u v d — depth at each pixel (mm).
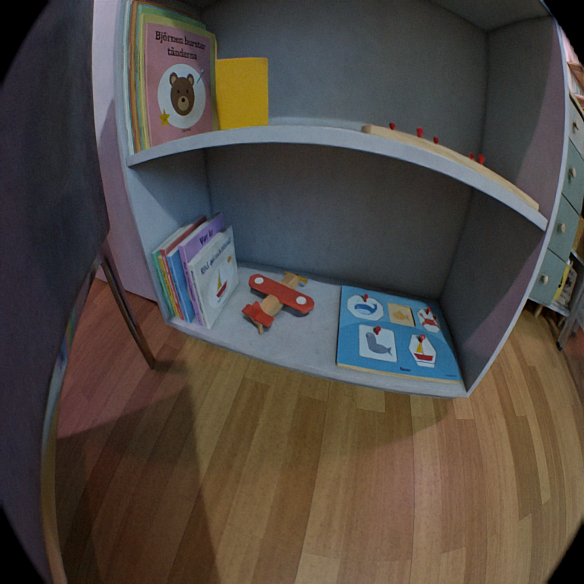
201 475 298
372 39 281
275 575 195
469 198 378
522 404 322
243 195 546
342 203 492
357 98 361
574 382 254
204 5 270
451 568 147
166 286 429
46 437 58
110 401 355
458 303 424
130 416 345
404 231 479
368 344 422
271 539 237
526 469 200
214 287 453
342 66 332
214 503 268
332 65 336
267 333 453
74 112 117
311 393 429
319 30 298
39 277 82
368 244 525
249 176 515
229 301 521
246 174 514
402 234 484
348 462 328
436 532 208
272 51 342
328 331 460
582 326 238
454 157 178
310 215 529
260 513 266
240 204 562
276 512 269
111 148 352
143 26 149
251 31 320
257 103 340
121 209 446
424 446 329
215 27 316
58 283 114
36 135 51
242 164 502
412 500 262
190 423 364
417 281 532
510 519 146
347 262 567
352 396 423
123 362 438
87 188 187
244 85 313
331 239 547
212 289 446
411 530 225
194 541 214
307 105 396
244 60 286
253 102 336
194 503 261
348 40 297
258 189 528
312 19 286
